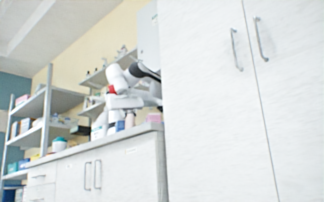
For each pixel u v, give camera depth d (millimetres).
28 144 3025
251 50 983
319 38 820
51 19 2956
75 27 3113
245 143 924
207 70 1100
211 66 1090
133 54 2126
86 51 3122
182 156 1107
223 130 995
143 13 2010
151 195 1132
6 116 3829
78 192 1537
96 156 1478
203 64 1121
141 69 1473
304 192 770
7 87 3945
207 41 1130
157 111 2089
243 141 931
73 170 1623
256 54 959
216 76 1063
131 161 1264
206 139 1040
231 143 962
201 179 1022
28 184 2058
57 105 2897
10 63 3800
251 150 904
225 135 985
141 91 1834
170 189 1119
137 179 1211
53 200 1729
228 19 1075
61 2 2717
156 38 1847
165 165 1184
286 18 906
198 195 1017
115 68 1475
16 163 2731
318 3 842
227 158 962
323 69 796
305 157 785
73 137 2834
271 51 921
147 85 2054
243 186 900
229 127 979
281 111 859
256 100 926
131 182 1236
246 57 985
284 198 804
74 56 3323
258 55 953
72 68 3298
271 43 927
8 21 3259
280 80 880
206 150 1030
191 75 1156
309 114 799
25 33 3209
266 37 944
